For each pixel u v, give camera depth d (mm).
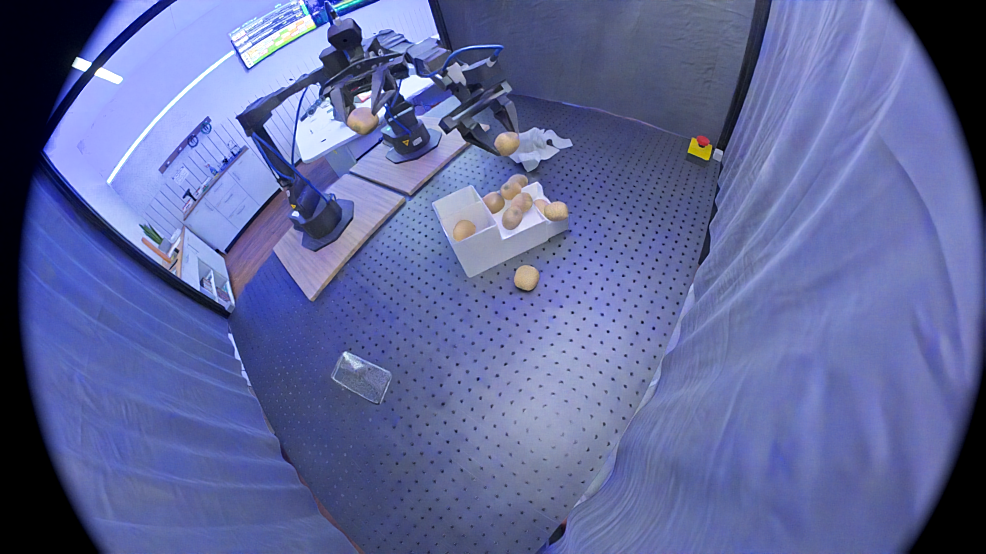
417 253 661
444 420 464
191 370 381
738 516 83
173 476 158
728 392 169
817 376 78
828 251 102
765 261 215
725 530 85
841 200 88
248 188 2459
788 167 200
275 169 503
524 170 748
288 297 678
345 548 328
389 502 395
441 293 596
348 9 2252
